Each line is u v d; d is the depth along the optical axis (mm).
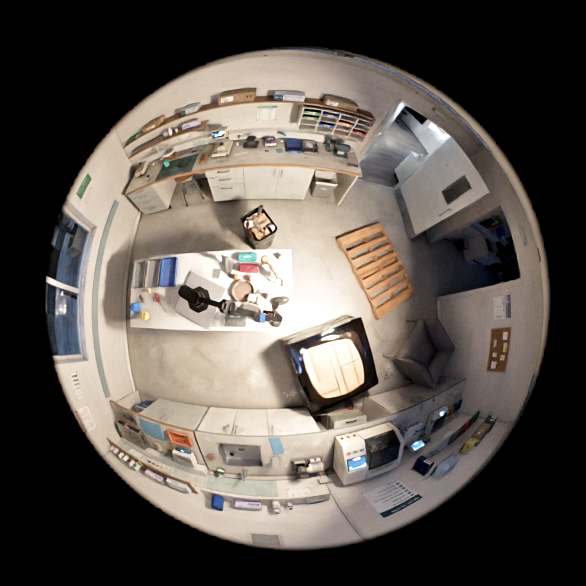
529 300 771
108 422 931
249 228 2214
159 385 2198
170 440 1350
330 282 2740
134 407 1796
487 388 1454
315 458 1568
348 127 1603
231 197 2477
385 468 1251
